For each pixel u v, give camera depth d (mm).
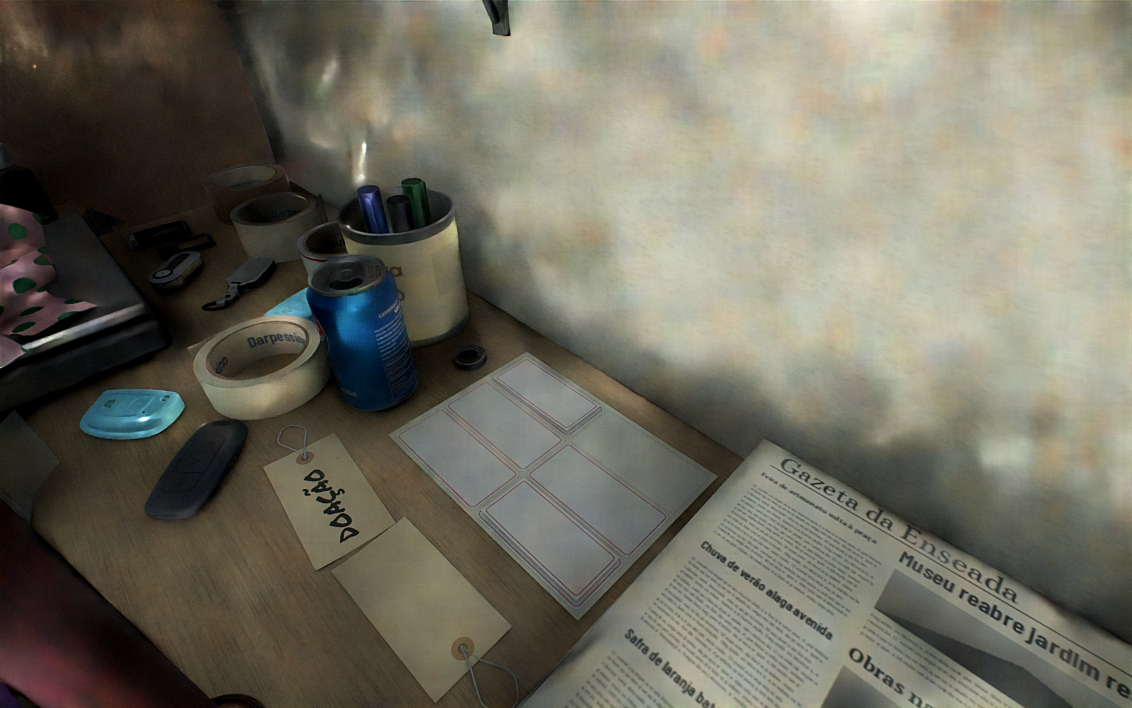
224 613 336
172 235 710
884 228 314
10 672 119
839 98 300
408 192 498
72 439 447
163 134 785
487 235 607
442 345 538
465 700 298
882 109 288
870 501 347
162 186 810
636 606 296
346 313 397
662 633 285
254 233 642
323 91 730
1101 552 310
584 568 353
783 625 288
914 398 346
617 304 506
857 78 290
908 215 302
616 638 283
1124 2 215
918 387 341
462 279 542
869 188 310
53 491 407
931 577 307
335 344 416
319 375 485
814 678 268
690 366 475
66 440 446
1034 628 285
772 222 361
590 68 408
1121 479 287
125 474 419
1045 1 229
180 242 709
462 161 577
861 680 267
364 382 438
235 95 826
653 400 532
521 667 311
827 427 403
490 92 498
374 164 721
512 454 430
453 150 580
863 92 291
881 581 306
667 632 286
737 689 265
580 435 445
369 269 420
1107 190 242
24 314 477
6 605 111
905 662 273
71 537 377
